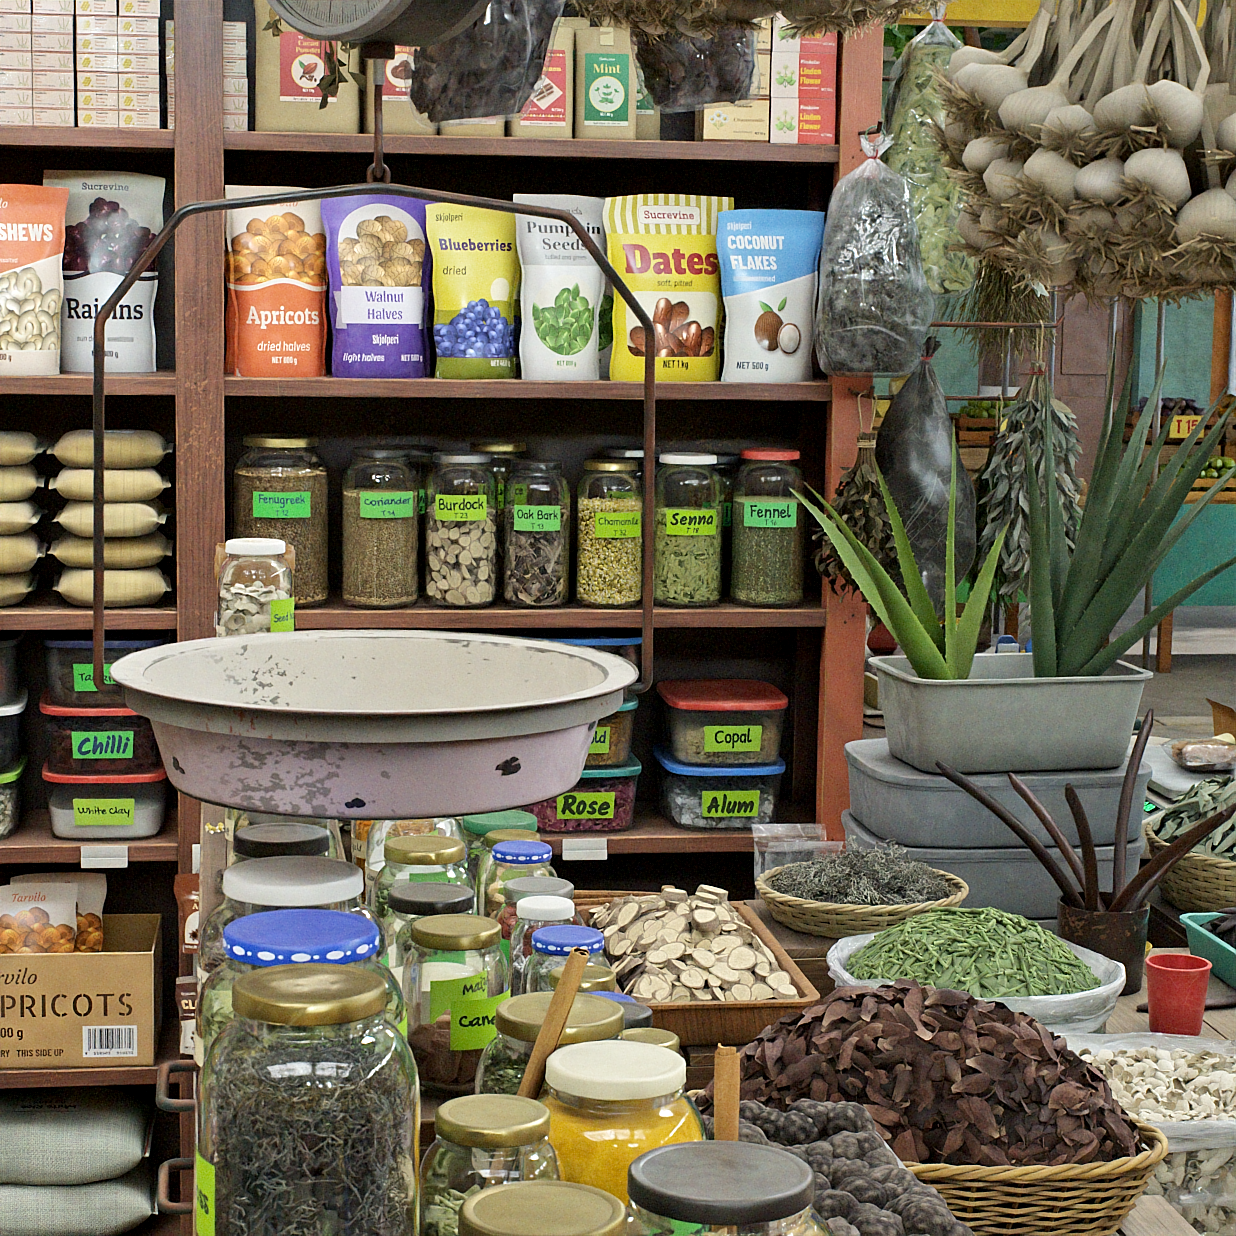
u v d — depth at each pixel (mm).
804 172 4868
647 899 3030
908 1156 2337
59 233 4472
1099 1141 2361
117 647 4532
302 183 4747
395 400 4823
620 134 4524
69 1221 4666
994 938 2944
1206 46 1585
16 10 4359
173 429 4775
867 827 3636
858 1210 1929
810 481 4912
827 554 4573
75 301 4591
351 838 2670
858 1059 2375
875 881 3228
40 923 4620
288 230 4511
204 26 4389
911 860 3530
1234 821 3624
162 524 4795
